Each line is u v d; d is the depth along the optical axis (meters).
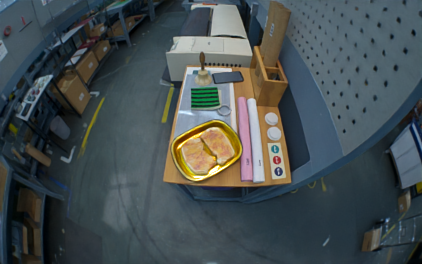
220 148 0.522
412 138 0.656
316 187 1.195
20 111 0.713
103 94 1.923
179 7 4.188
